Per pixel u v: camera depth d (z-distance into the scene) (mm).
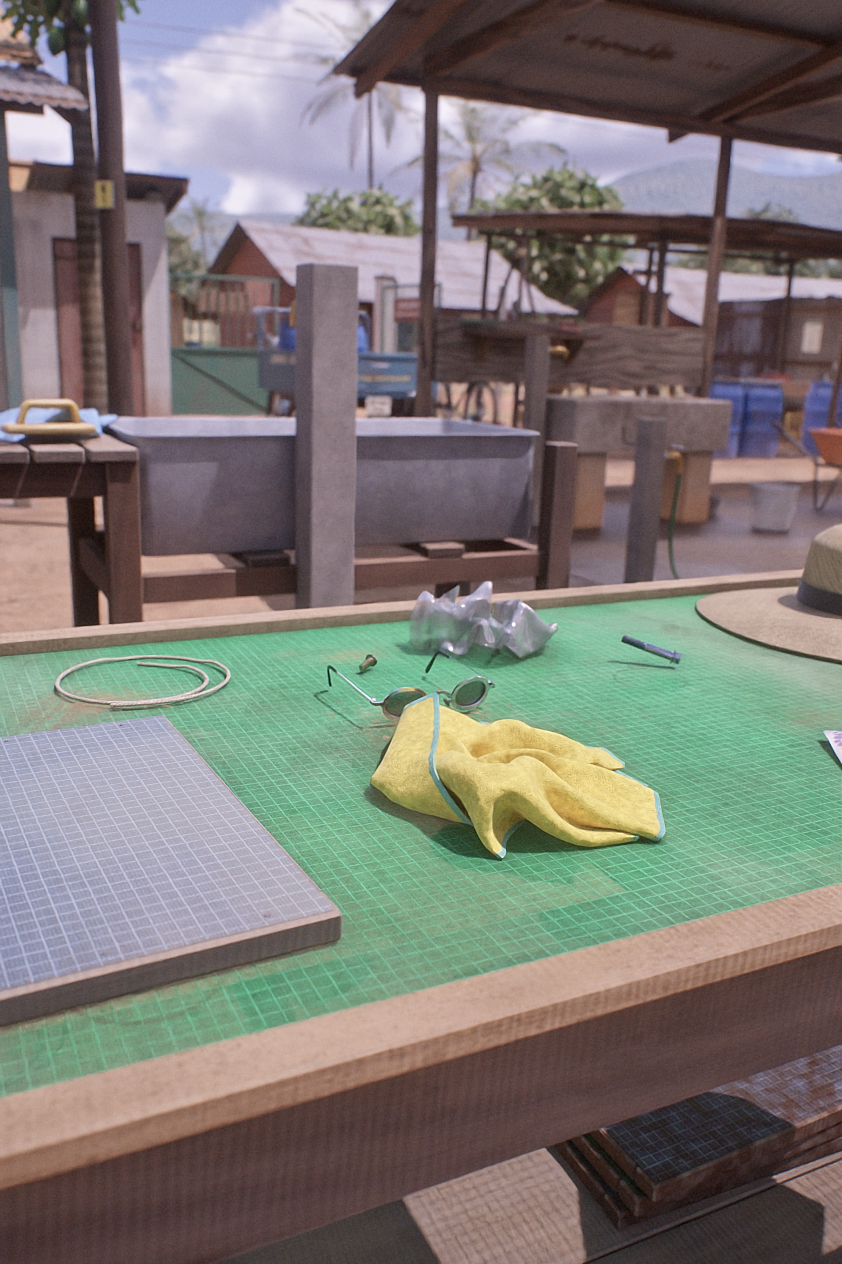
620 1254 919
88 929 564
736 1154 965
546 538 2534
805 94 6353
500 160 44802
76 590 2589
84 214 7003
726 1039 617
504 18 5270
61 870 625
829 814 791
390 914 629
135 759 794
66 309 11021
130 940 555
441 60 5880
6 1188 437
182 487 2166
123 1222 466
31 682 1028
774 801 811
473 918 628
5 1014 509
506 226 11781
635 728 963
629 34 5879
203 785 752
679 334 7144
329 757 870
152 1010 531
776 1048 640
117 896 598
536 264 37476
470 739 821
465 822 736
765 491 6379
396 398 9382
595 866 698
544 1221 951
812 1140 1021
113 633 1150
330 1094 499
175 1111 440
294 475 2265
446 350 6424
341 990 552
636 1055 586
